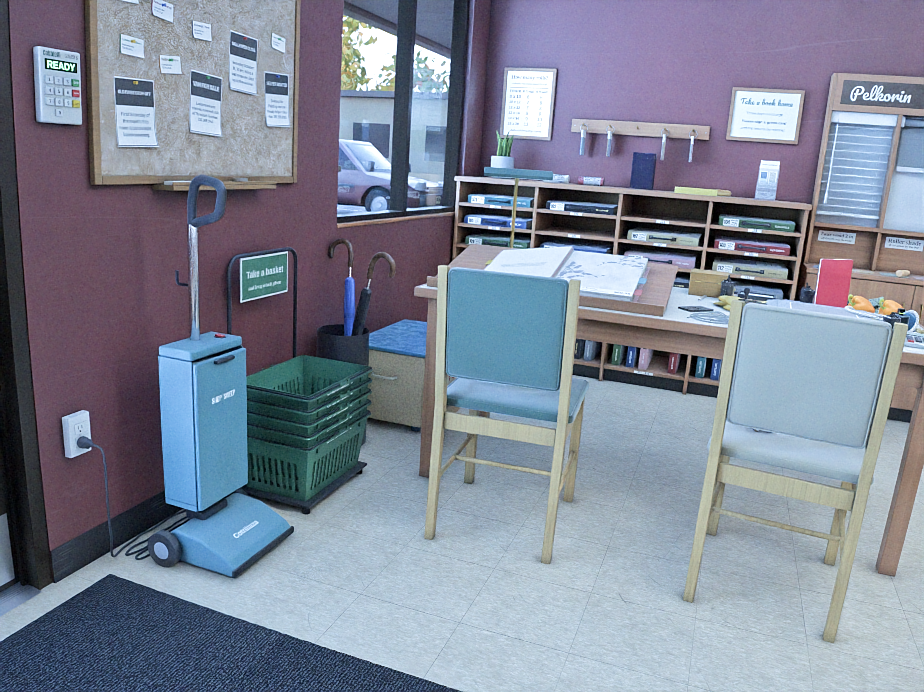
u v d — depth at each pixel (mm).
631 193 4021
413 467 2929
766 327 1853
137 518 2251
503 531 2459
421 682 1696
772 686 1754
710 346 2369
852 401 1806
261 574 2103
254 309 2689
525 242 4373
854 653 1895
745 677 1784
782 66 4029
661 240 4080
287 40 2603
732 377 1960
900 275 3746
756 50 4059
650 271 2740
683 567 2296
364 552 2266
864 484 1856
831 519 2688
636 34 4269
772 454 2003
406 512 2547
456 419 2297
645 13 4226
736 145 4205
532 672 1765
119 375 2105
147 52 1999
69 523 1999
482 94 4630
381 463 2946
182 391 2013
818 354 1809
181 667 1680
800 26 3952
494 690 1694
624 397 4040
